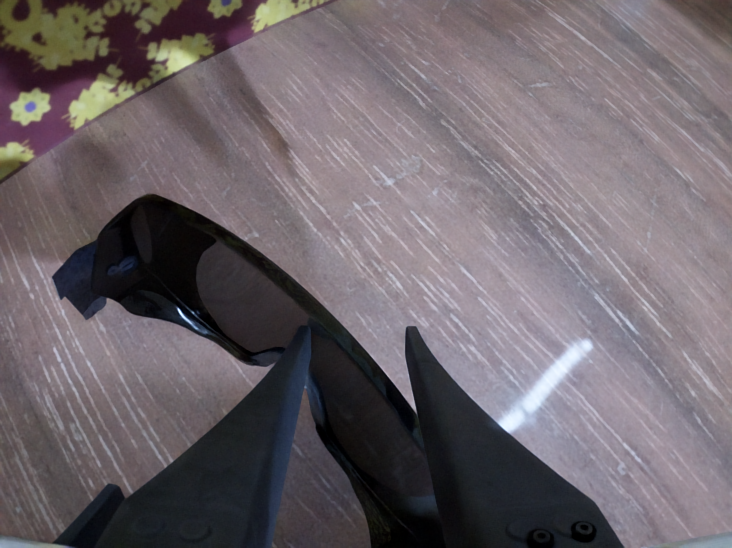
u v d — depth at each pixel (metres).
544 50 0.310
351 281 0.236
